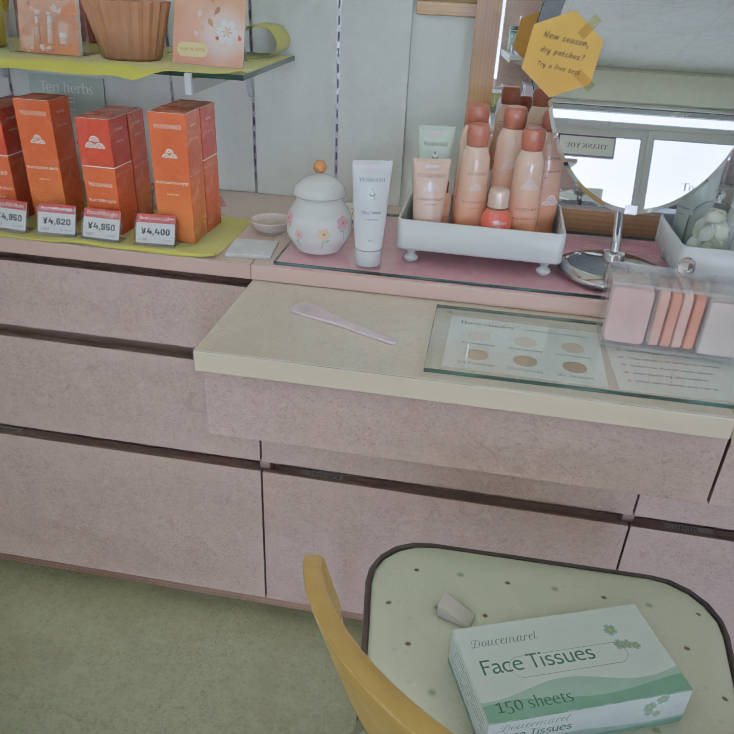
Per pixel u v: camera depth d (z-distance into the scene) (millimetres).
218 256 1065
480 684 732
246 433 937
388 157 1290
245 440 1222
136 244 1092
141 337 1157
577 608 893
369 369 835
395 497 1224
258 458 1236
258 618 1416
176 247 1088
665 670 757
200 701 1253
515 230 998
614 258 1026
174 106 1058
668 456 842
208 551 1368
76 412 1258
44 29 1070
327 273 1028
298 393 892
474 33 1121
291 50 1231
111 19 1020
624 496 1140
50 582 1474
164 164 1051
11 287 1154
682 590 948
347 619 1423
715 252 963
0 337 1207
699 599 933
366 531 1273
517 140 1043
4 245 1101
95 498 1353
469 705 748
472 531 1230
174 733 1199
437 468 1179
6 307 1175
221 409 925
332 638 528
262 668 1316
